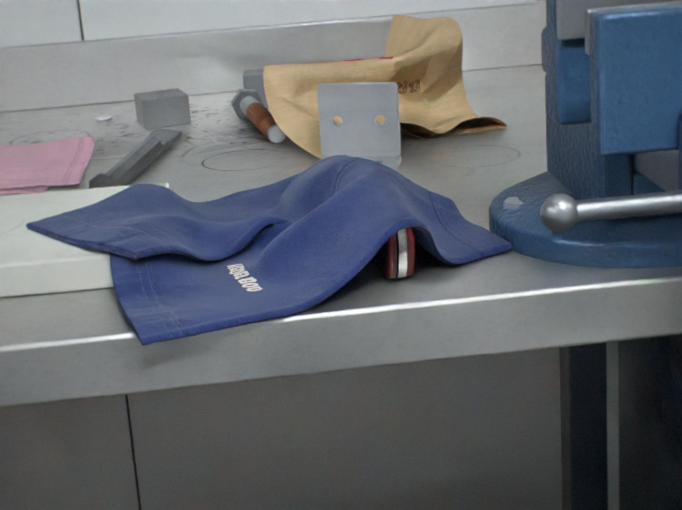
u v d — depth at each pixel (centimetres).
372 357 76.1
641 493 148.9
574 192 83.5
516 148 107.5
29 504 149.6
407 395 151.2
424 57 114.8
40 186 105.2
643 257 78.3
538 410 153.7
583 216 65.2
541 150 106.4
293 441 151.2
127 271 78.6
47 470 148.7
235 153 112.2
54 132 124.8
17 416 146.5
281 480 152.4
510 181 98.3
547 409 153.8
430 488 154.9
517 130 113.4
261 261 80.4
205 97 135.9
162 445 149.4
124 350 74.2
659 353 138.3
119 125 125.8
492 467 155.1
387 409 151.4
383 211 78.3
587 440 148.2
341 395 150.3
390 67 113.9
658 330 77.8
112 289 81.2
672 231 78.7
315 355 75.7
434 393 151.6
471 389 152.0
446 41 115.9
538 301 76.4
